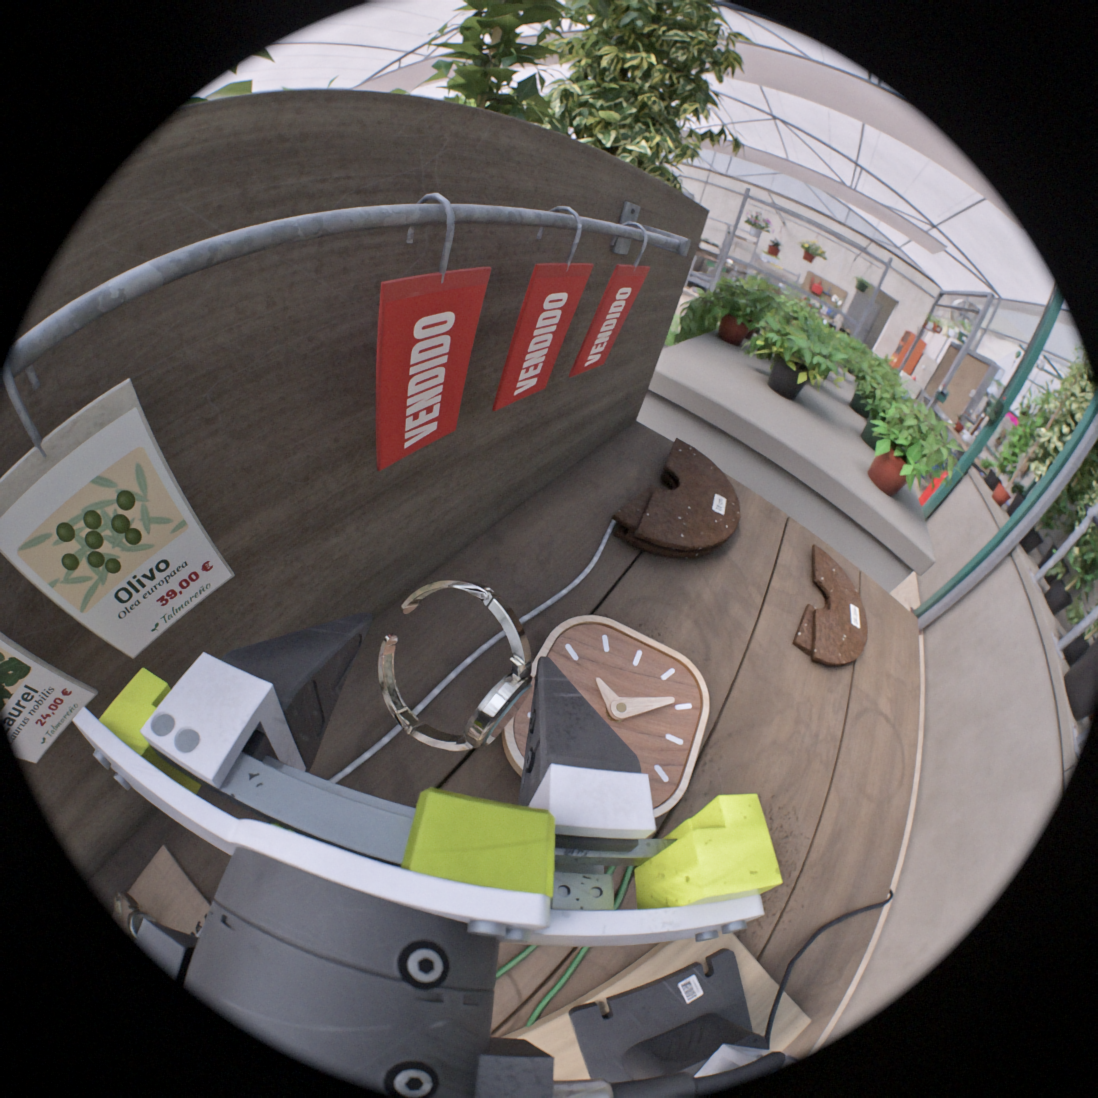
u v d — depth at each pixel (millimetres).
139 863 113
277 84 1649
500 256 192
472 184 141
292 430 158
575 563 400
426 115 93
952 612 1350
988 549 1133
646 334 441
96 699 98
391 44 1653
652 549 415
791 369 686
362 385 178
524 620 342
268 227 59
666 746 265
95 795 94
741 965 151
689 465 506
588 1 204
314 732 92
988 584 1119
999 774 552
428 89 3243
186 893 118
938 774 878
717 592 409
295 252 104
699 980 141
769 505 544
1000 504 1252
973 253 1838
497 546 396
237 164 58
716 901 50
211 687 61
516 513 431
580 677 293
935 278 3834
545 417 366
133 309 62
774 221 5571
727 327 921
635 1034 110
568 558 403
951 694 1075
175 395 96
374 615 313
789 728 311
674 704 289
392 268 146
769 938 175
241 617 184
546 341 201
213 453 126
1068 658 497
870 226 4305
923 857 653
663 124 492
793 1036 85
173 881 119
